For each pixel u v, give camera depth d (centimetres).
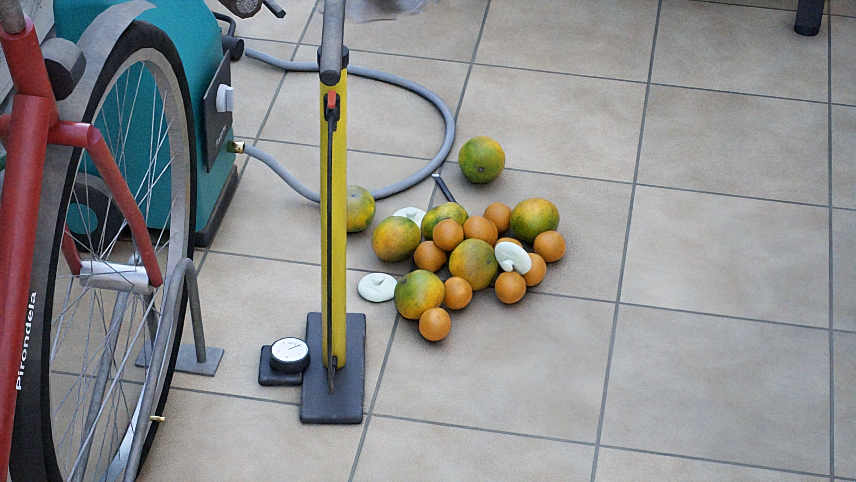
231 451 261.0
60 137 202.9
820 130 331.3
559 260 298.6
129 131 285.3
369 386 272.8
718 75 345.4
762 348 282.3
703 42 354.8
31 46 191.4
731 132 330.0
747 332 285.3
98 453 259.9
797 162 323.0
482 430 265.9
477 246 288.1
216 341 280.1
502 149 312.6
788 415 270.3
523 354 279.6
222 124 297.3
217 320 284.1
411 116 331.3
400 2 363.7
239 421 266.0
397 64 345.3
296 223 304.6
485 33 355.3
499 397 271.7
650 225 306.9
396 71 343.3
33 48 191.9
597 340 282.7
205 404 268.7
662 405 271.3
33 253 198.5
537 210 296.8
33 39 191.2
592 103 336.4
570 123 330.9
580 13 362.4
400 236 291.2
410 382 273.8
